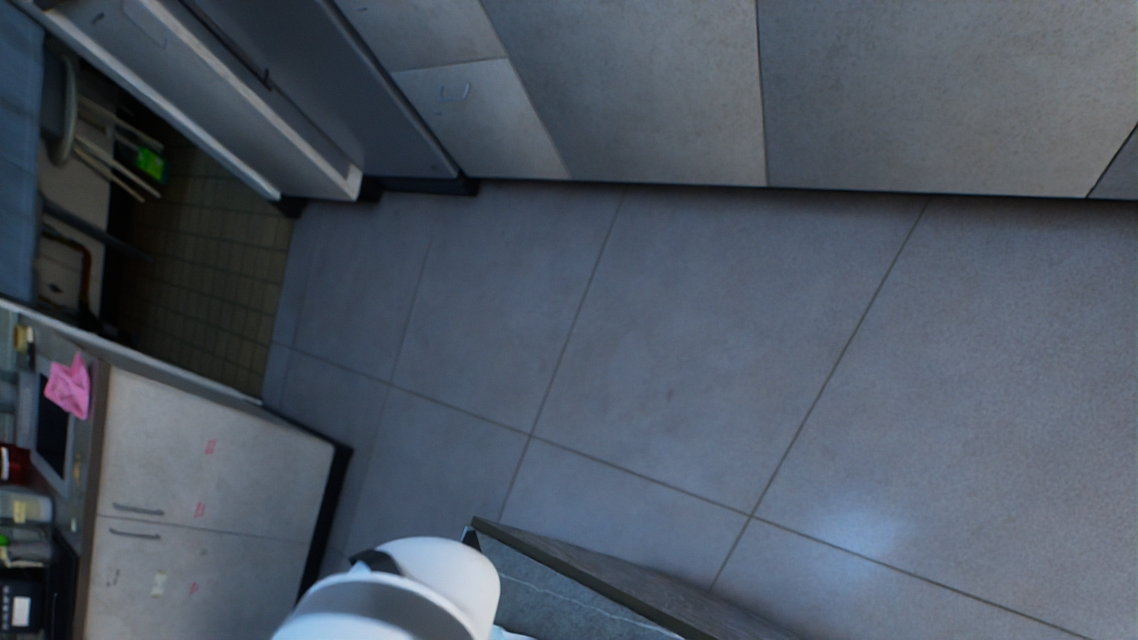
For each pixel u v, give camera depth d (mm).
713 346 1267
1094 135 739
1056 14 630
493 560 607
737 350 1236
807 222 1136
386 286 1921
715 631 518
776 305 1181
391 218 1883
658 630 495
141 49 1453
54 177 2925
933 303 1022
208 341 2735
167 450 1549
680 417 1324
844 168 967
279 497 1923
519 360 1600
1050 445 941
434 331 1797
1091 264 897
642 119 1057
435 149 1469
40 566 1746
